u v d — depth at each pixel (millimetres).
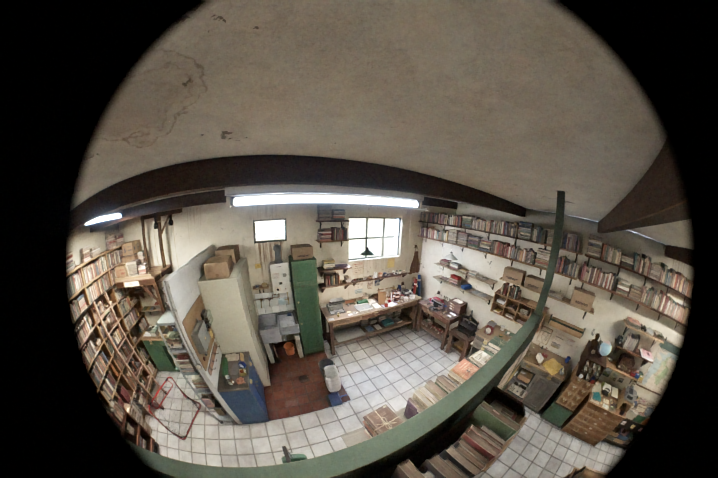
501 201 2020
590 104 116
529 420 1689
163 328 1912
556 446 937
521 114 295
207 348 1410
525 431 1517
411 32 138
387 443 395
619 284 1122
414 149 767
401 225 4524
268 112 371
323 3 70
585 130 205
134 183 336
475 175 1109
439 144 662
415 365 3426
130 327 1098
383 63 226
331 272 3880
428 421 473
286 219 3159
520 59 126
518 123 343
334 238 3518
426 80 270
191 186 588
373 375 3147
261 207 2864
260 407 1735
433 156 842
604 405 686
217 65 120
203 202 1609
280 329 2976
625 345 834
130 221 1283
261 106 329
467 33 115
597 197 634
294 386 2648
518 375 2296
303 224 3349
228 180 697
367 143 721
